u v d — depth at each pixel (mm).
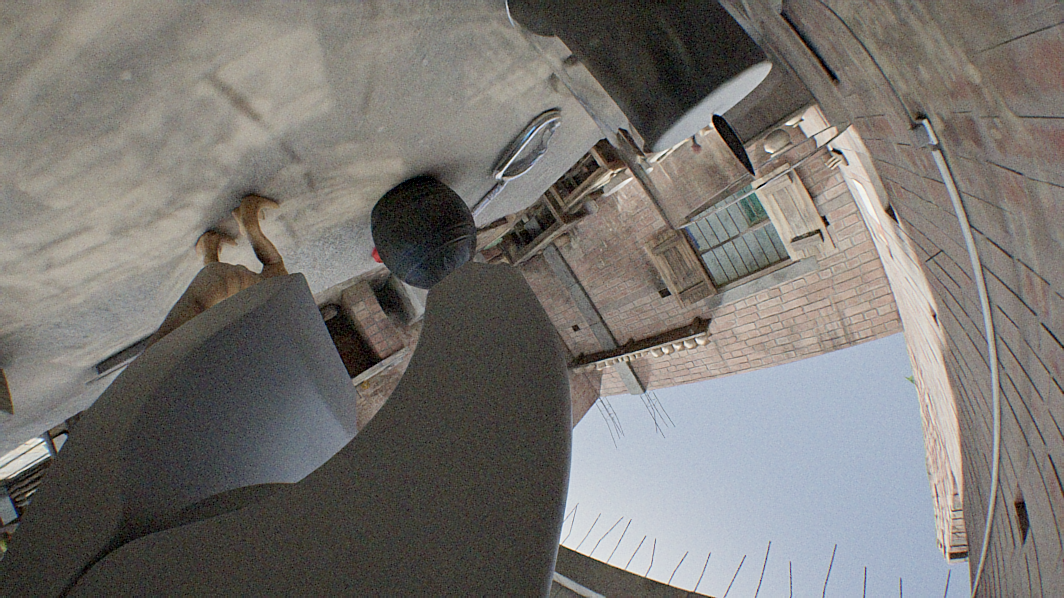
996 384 289
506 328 54
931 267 615
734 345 2913
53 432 1017
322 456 84
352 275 400
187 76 79
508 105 247
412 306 3185
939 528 1032
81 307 113
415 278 275
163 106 81
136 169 91
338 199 228
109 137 71
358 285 2876
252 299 66
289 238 230
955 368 588
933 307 718
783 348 2534
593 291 4005
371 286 3270
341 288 2721
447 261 271
